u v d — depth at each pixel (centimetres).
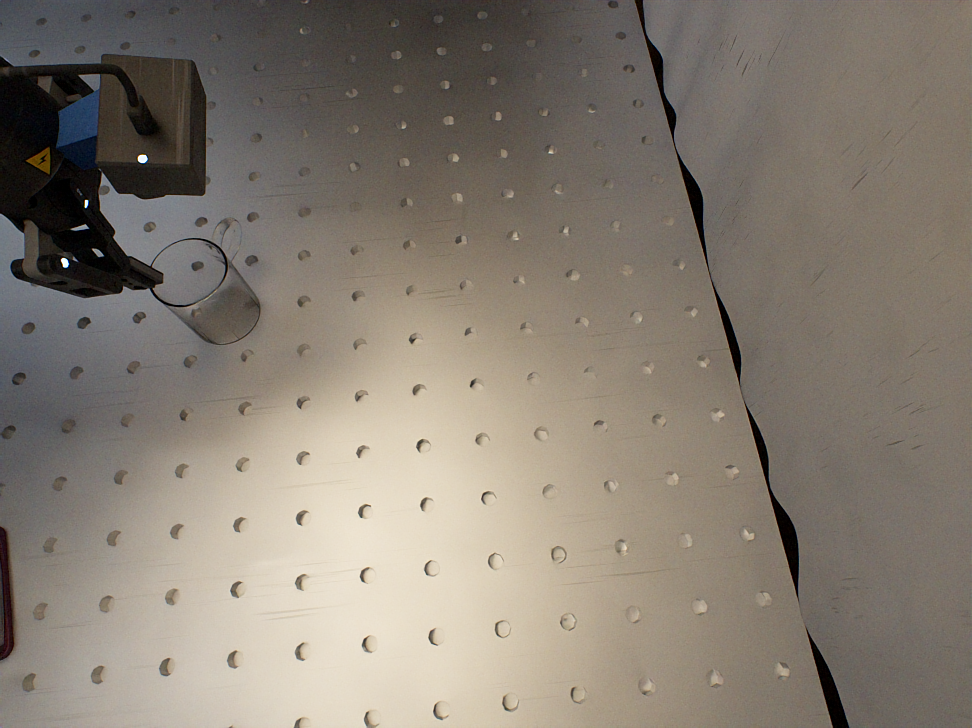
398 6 71.9
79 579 48.9
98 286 38.0
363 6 72.0
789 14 43.2
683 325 56.5
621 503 50.7
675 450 52.2
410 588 48.4
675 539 49.6
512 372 55.0
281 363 55.6
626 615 48.6
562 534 49.8
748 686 45.7
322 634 47.3
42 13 72.1
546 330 56.5
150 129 31.4
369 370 55.2
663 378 54.6
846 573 41.9
